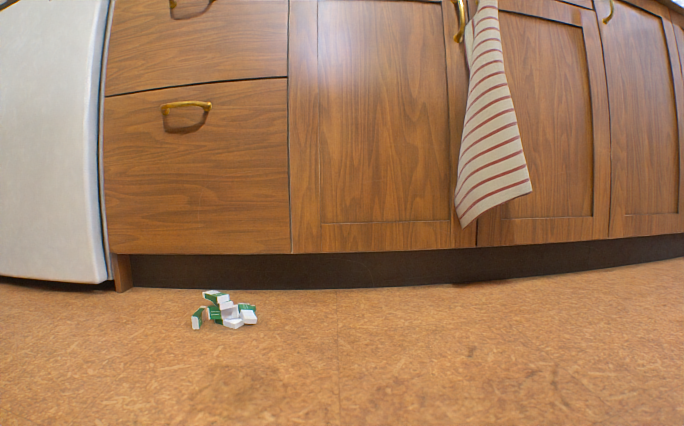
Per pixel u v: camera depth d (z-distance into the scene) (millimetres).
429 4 639
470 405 324
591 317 504
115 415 283
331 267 757
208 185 656
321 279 760
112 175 643
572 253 782
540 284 718
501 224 690
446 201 687
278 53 632
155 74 624
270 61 634
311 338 513
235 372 404
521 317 546
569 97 673
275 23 625
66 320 506
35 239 616
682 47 660
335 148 666
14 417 221
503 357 419
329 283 761
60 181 605
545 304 594
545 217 701
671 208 719
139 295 686
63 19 560
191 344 475
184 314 594
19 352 357
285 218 669
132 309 599
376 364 429
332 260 756
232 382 380
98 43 597
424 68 655
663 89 680
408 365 422
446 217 691
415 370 409
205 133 644
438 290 730
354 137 666
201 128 642
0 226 606
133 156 641
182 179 652
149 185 650
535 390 332
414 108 664
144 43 614
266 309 637
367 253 757
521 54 658
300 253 751
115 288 724
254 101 641
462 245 691
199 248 669
